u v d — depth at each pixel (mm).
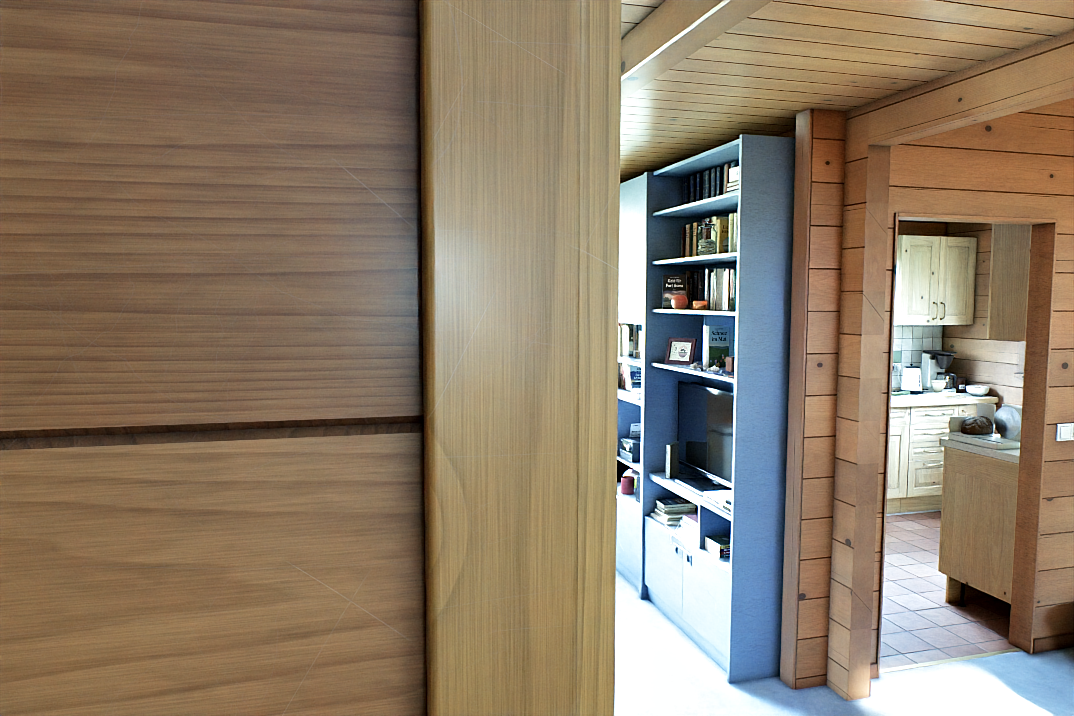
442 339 292
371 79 291
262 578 295
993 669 3477
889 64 2510
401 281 300
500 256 295
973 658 3582
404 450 305
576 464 311
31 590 274
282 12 280
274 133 283
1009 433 4037
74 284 270
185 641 289
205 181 278
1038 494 3571
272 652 298
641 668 3497
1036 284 3560
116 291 273
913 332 6508
